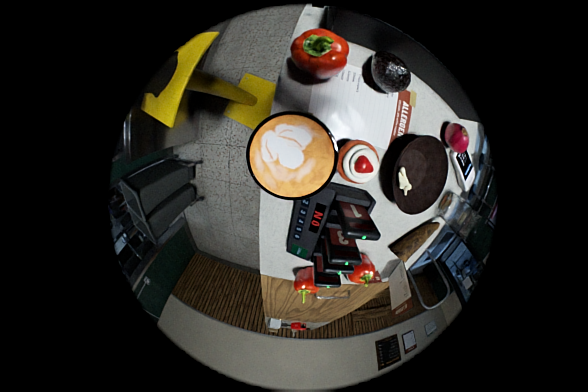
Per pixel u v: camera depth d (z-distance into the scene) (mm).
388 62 97
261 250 375
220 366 428
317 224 264
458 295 922
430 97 148
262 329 1176
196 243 1904
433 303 1405
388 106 183
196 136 1024
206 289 1414
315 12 76
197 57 141
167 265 1107
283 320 920
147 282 604
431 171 222
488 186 781
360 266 308
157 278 833
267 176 125
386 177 254
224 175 1271
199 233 1752
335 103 194
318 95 188
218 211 1501
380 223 312
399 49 83
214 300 1325
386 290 1609
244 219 1533
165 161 921
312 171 121
